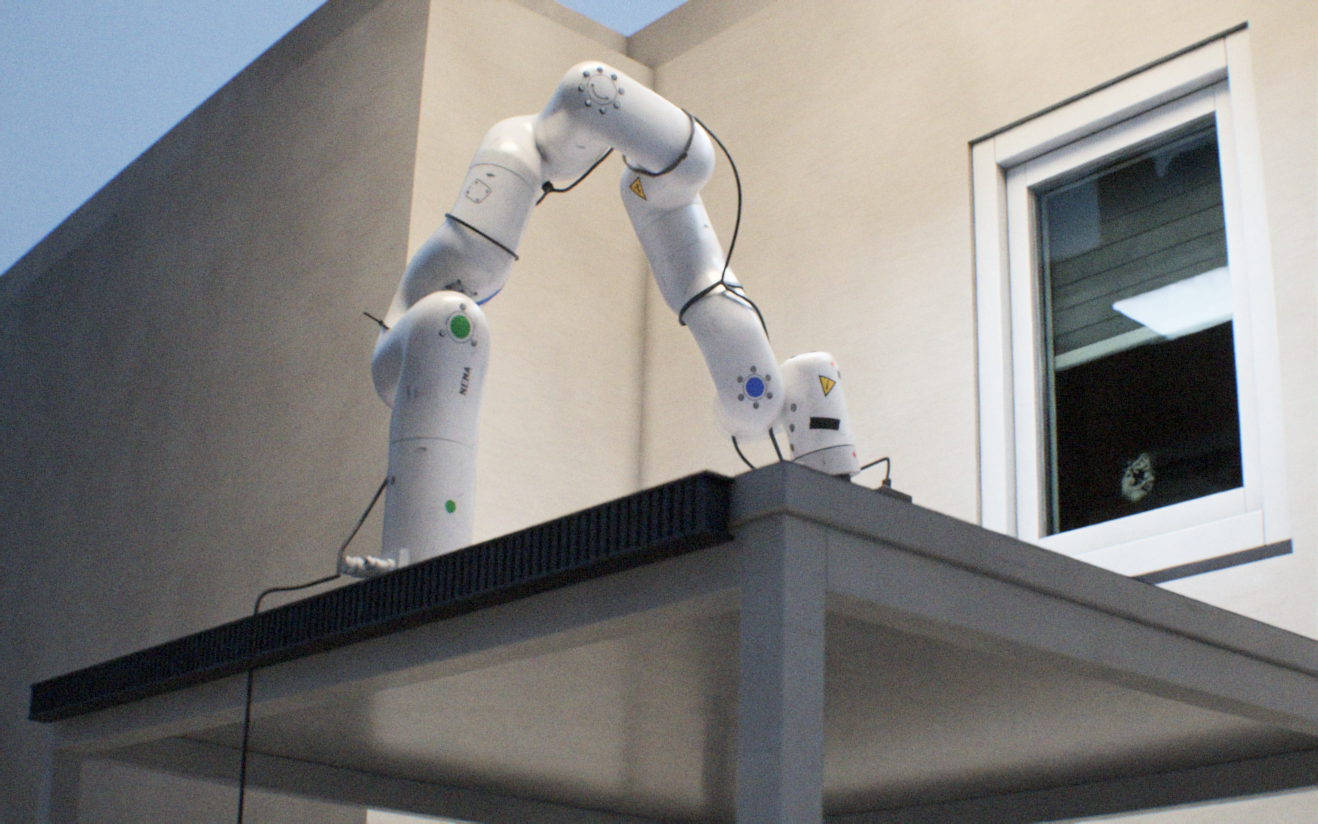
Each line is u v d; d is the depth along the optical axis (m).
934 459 3.060
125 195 4.669
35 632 4.517
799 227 3.462
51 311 4.943
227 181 4.142
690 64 3.851
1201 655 1.646
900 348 3.181
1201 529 2.621
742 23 3.743
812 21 3.567
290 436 3.599
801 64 3.564
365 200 3.572
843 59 3.470
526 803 2.789
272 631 1.774
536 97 3.695
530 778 2.581
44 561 4.566
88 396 4.557
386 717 2.162
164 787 3.724
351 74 3.755
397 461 1.849
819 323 3.359
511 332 3.524
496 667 1.850
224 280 4.026
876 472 3.160
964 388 3.043
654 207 2.044
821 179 3.443
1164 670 1.597
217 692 1.929
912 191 3.244
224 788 3.508
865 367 3.239
